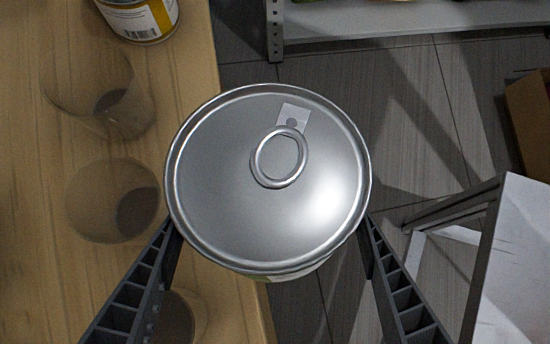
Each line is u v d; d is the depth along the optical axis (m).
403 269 0.168
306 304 1.118
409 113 1.338
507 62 1.505
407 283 0.163
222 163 0.168
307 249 0.171
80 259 0.384
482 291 0.624
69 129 0.404
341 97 1.275
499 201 0.669
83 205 0.395
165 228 0.164
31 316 0.360
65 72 0.413
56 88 0.407
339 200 0.180
